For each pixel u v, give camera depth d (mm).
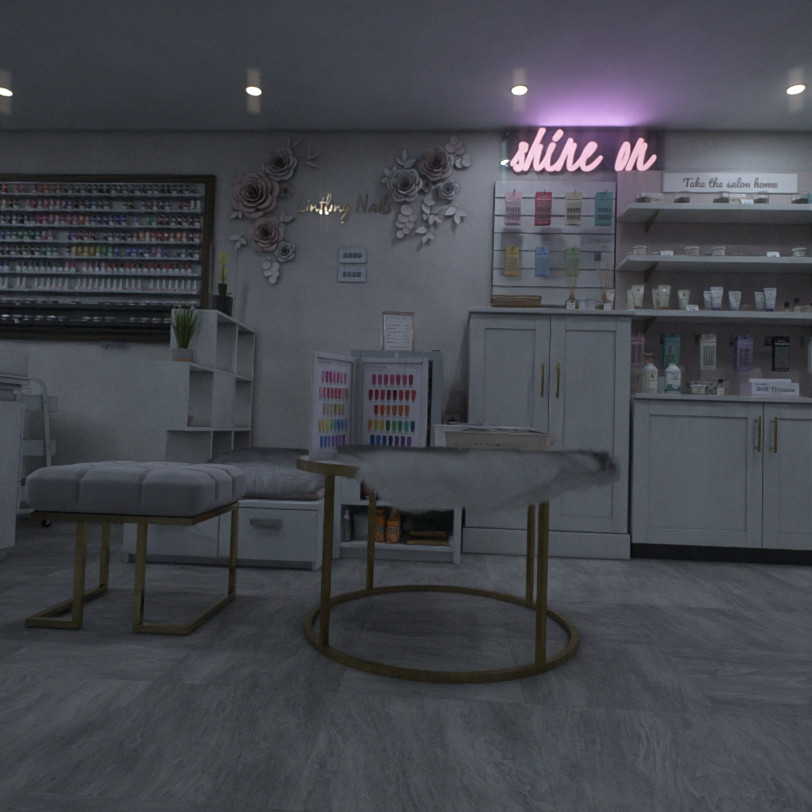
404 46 2670
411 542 2701
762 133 3306
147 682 1358
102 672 1404
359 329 3401
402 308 3390
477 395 2938
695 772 1064
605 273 3042
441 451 1395
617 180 3307
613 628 1841
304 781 1000
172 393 2553
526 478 1348
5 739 1100
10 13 2534
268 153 3423
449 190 3386
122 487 1664
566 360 2927
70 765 1025
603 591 2272
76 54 2805
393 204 3415
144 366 2565
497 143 3392
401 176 3342
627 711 1291
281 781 998
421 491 1318
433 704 1295
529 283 3315
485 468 1353
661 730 1212
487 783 1011
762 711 1311
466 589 2176
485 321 2950
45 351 3508
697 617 1981
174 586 2154
